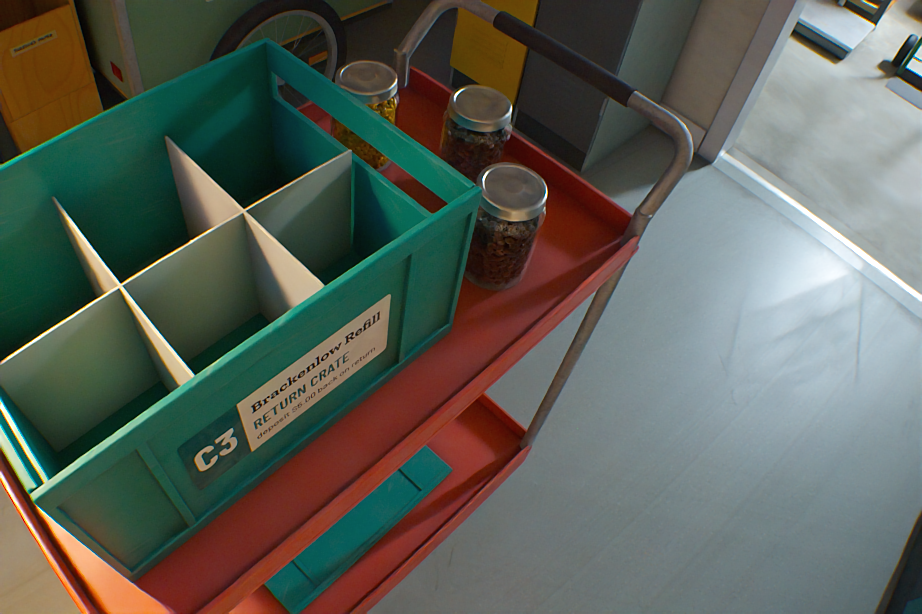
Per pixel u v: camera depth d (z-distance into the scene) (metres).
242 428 0.496
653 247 1.941
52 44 1.507
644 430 1.567
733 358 1.727
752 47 1.879
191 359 0.639
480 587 1.304
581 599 1.307
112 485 0.405
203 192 0.612
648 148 2.229
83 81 1.651
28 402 0.493
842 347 1.796
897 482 1.539
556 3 1.772
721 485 1.496
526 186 0.671
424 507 1.195
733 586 1.346
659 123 0.763
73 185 0.566
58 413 0.531
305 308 0.448
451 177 0.546
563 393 1.606
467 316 0.719
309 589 1.066
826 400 1.676
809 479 1.525
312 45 2.381
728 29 1.910
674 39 1.944
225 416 0.464
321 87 0.609
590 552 1.372
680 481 1.493
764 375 1.704
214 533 0.548
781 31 1.783
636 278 1.858
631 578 1.343
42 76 1.542
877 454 1.586
